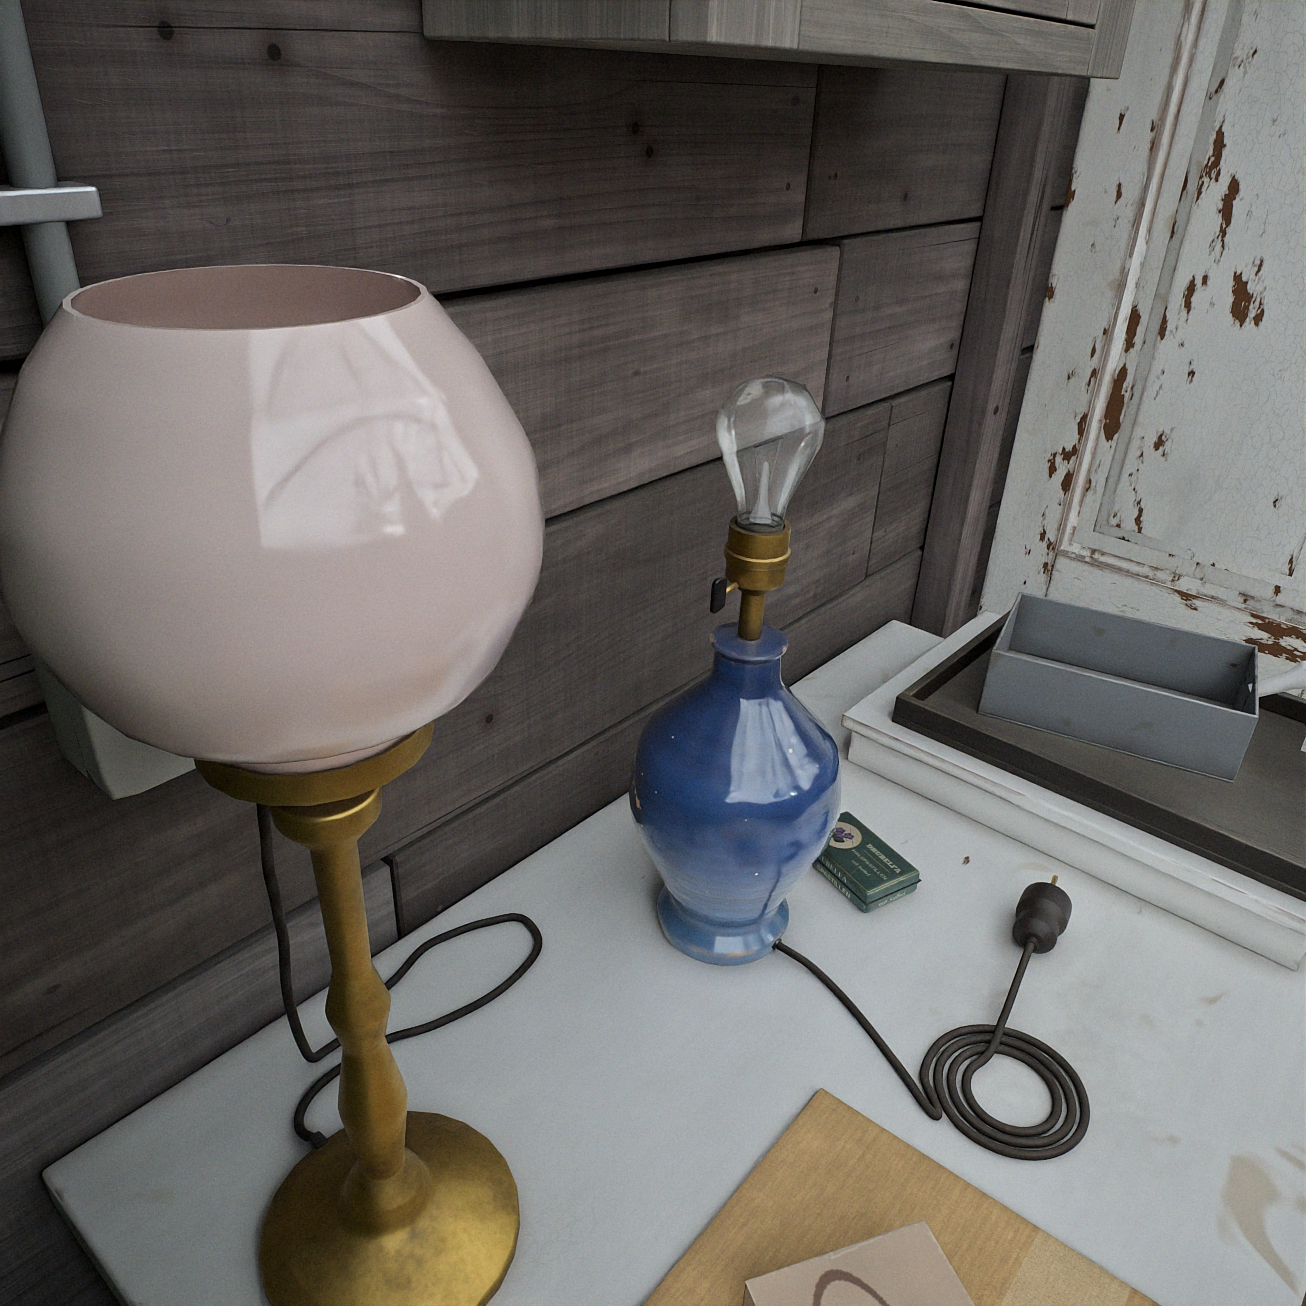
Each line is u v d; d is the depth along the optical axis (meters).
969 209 0.956
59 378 0.261
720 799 0.603
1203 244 0.922
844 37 0.445
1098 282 0.989
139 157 0.412
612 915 0.730
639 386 0.693
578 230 0.604
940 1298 0.462
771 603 0.937
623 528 0.736
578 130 0.577
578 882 0.758
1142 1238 0.535
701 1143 0.576
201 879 0.564
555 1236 0.526
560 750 0.773
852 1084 0.614
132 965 0.550
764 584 0.582
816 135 0.743
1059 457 1.075
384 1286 0.480
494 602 0.301
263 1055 0.615
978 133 0.919
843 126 0.763
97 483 0.253
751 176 0.704
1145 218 0.946
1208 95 0.883
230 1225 0.523
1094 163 0.954
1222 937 0.732
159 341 0.254
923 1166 0.563
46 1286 0.580
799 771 0.613
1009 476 1.119
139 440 0.251
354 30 0.460
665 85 0.615
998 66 0.554
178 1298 0.491
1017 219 0.959
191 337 0.254
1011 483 1.120
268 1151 0.561
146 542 0.251
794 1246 0.521
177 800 0.535
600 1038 0.636
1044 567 1.129
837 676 1.033
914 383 0.996
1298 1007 0.677
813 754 0.624
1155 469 1.020
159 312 0.337
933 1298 0.461
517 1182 0.551
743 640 0.612
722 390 0.765
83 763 0.455
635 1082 0.609
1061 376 1.044
